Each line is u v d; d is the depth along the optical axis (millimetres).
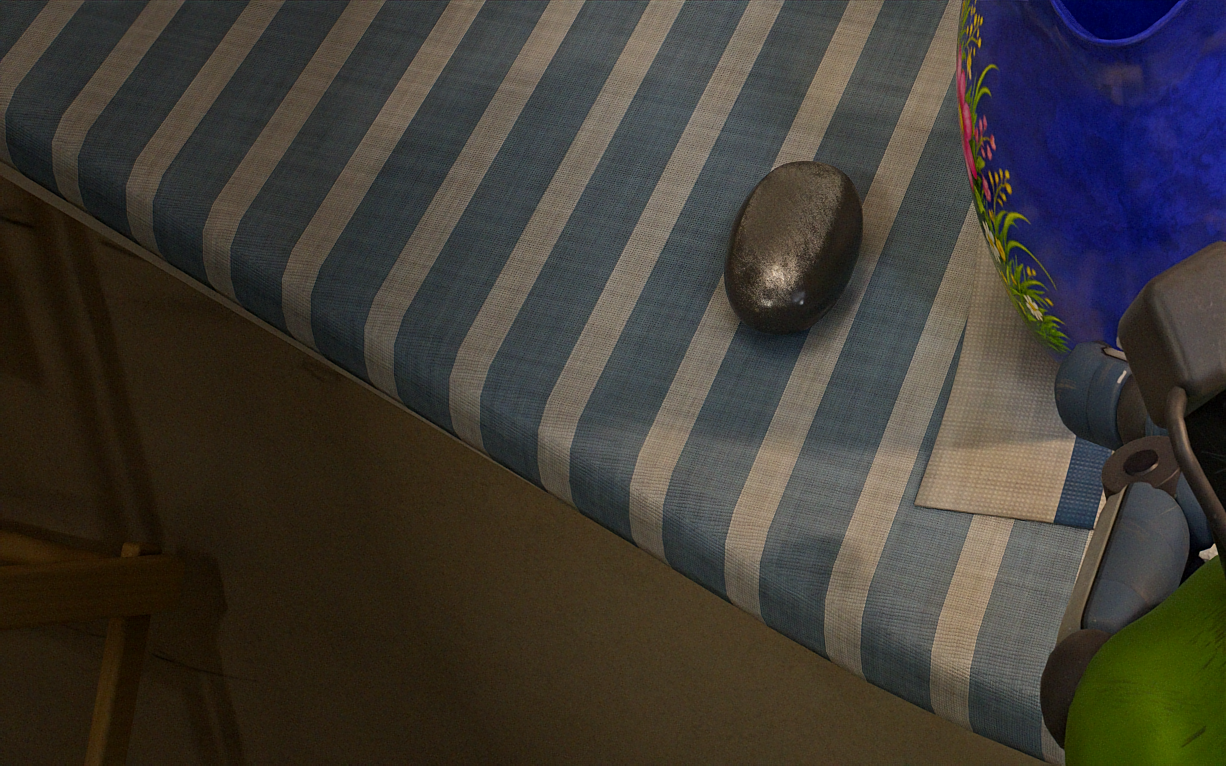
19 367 1290
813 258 652
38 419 1309
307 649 1357
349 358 670
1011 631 595
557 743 1346
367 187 696
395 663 1344
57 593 1194
